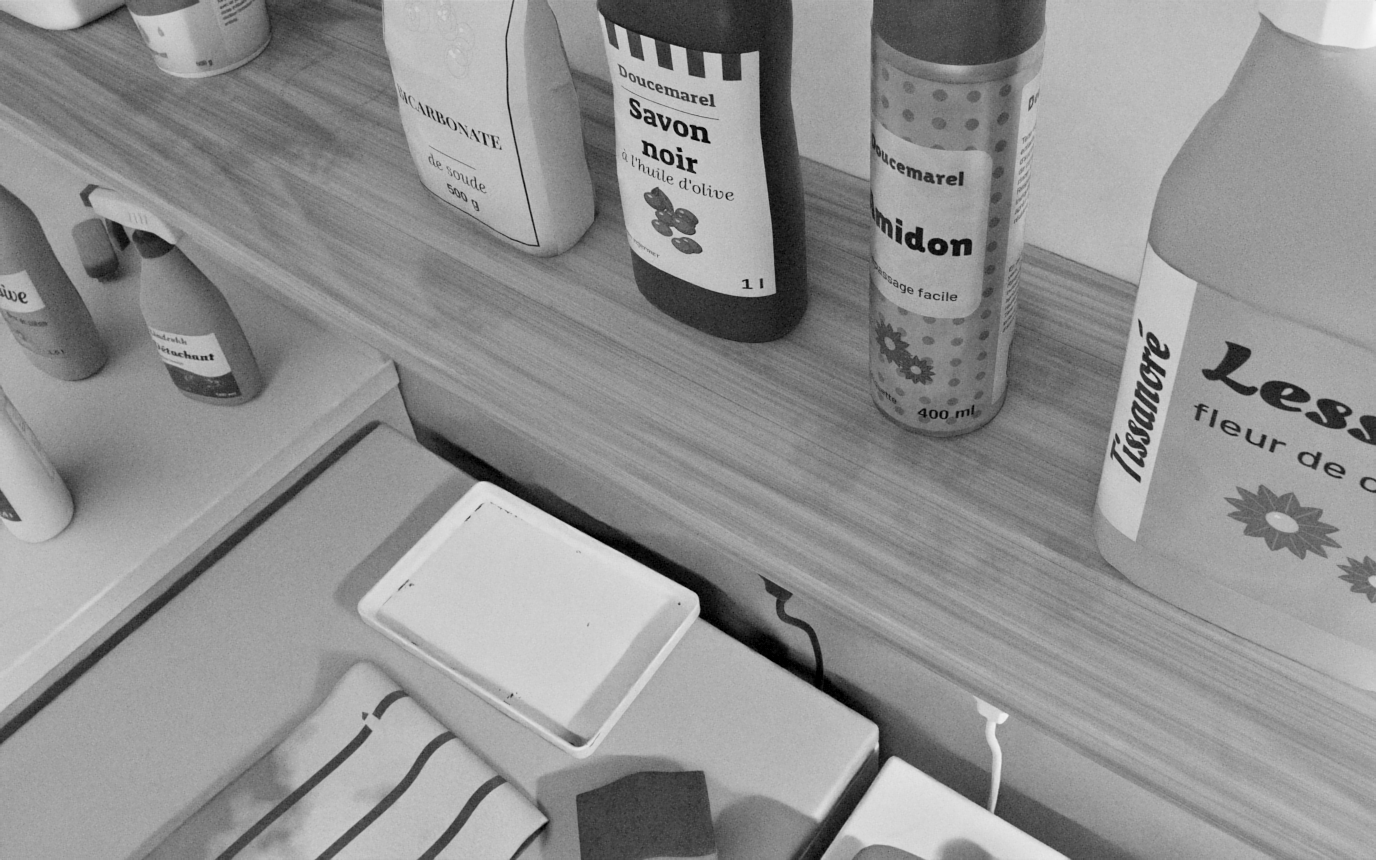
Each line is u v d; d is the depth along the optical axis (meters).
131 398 1.223
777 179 0.552
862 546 0.517
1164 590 0.480
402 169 0.732
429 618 1.076
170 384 1.237
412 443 1.236
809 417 0.573
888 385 0.554
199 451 1.167
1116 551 0.490
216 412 1.206
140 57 0.844
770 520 0.529
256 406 1.211
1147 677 0.465
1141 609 0.489
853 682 1.069
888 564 0.510
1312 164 0.357
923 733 1.047
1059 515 0.526
